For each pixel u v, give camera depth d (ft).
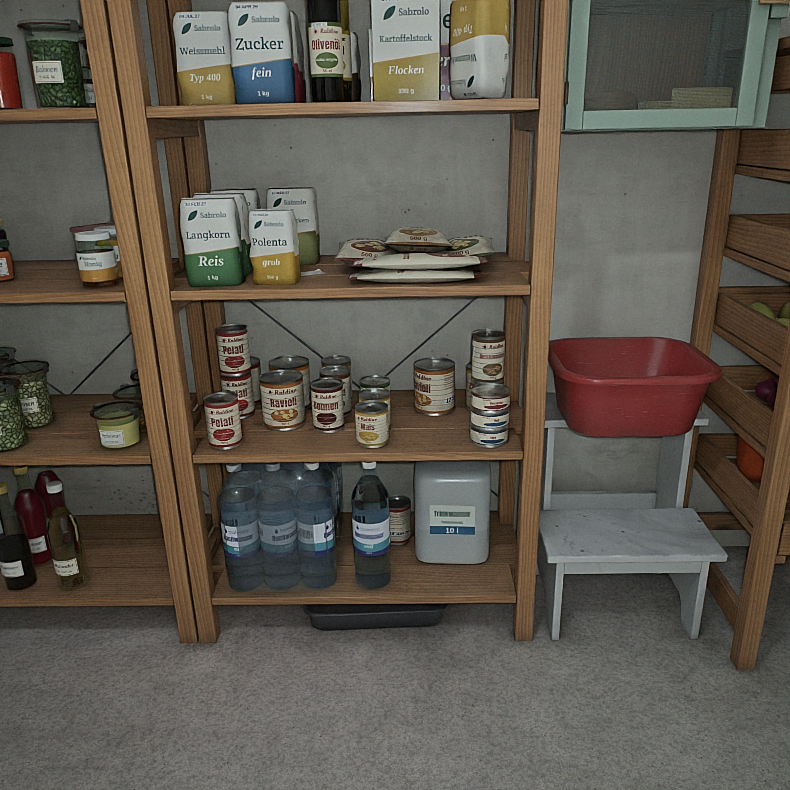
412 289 4.615
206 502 6.688
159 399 4.909
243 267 4.866
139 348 4.782
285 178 5.650
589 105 4.513
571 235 5.775
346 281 4.817
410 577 5.686
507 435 5.134
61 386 6.299
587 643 5.548
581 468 6.509
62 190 5.707
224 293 4.641
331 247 5.836
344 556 5.983
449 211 5.722
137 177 4.393
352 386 6.260
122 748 4.690
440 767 4.502
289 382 5.320
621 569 5.358
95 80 4.203
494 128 5.498
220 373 5.618
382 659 5.426
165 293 4.647
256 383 5.904
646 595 6.096
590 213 5.712
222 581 5.685
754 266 5.158
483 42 4.215
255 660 5.443
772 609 5.889
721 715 4.851
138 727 4.853
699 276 5.825
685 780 4.378
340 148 5.565
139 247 4.550
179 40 4.531
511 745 4.651
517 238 5.635
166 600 5.495
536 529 5.228
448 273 4.656
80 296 4.662
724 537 6.742
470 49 4.269
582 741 4.670
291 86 4.363
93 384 6.288
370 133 5.524
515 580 5.506
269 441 5.255
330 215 5.746
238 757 4.604
